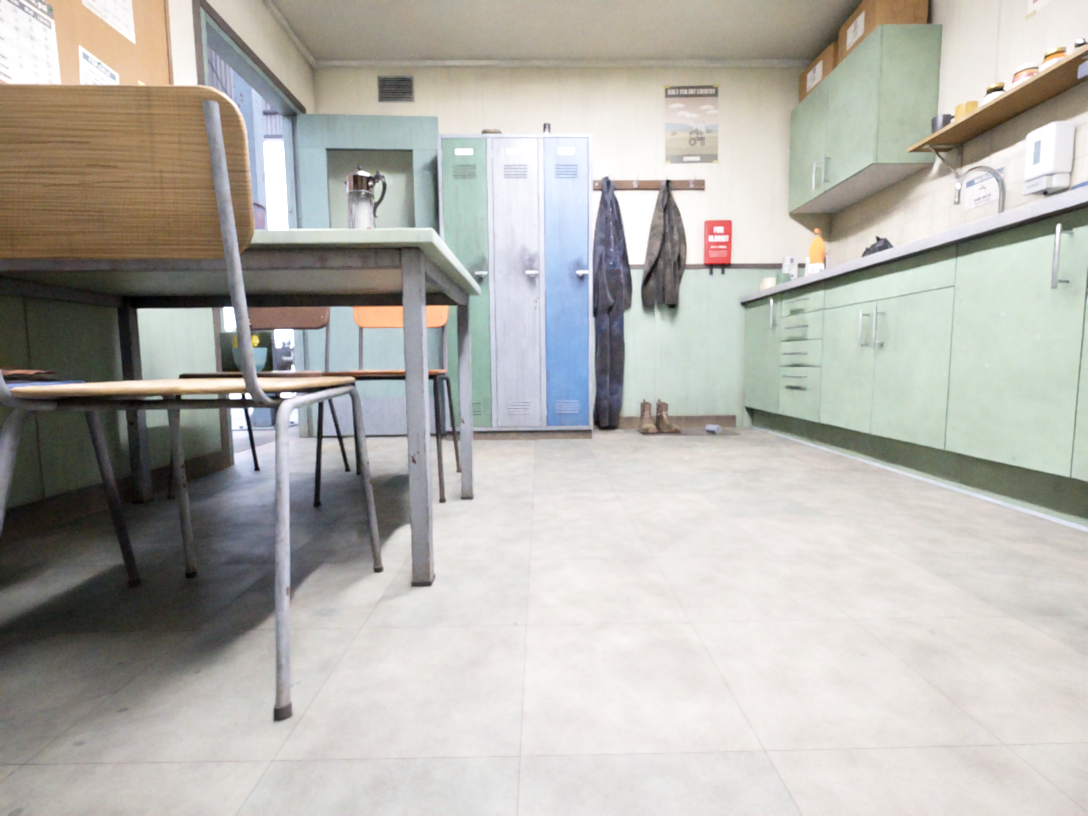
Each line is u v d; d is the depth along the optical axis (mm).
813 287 2569
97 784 563
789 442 2839
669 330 3428
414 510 1045
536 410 3014
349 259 1000
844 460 2321
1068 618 899
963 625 881
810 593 1009
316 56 3169
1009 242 1493
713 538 1326
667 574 1106
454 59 3218
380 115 3033
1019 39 2041
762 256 3392
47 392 677
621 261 3349
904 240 2694
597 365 3336
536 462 2350
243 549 1280
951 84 2382
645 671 761
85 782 566
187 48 2071
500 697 706
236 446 2870
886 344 2032
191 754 606
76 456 1557
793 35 3009
